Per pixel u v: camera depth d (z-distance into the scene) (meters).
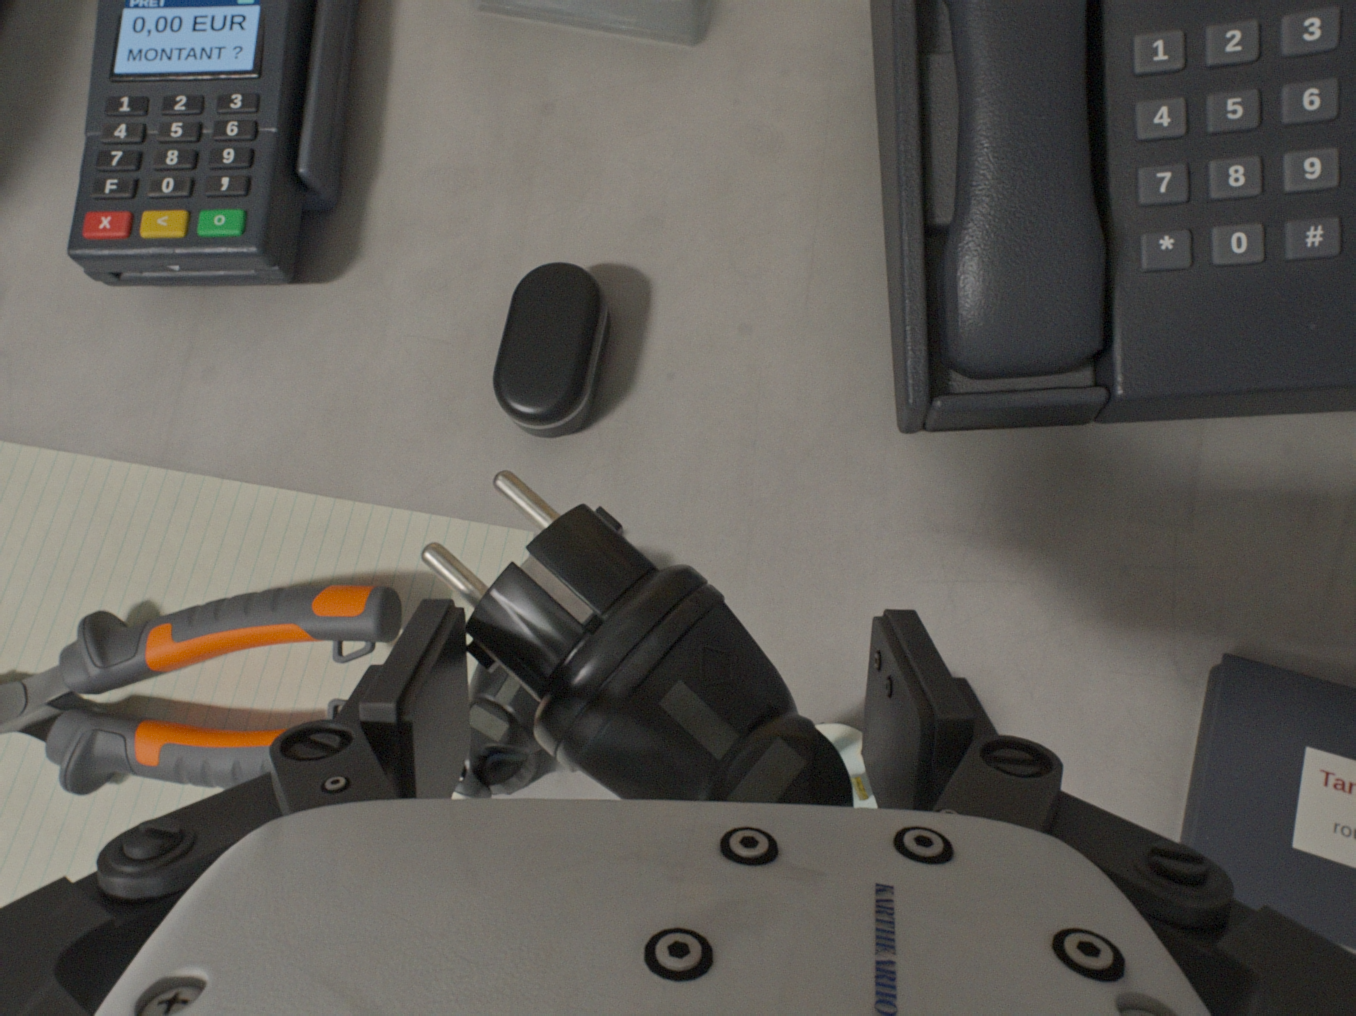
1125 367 0.339
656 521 0.377
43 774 0.376
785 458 0.378
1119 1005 0.090
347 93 0.436
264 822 0.132
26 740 0.381
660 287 0.402
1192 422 0.364
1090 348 0.331
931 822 0.114
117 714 0.362
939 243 0.363
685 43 0.431
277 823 0.112
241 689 0.377
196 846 0.127
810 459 0.376
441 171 0.428
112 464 0.408
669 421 0.387
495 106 0.434
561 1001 0.084
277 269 0.392
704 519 0.375
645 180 0.416
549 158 0.424
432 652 0.162
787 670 0.356
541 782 0.356
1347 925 0.305
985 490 0.366
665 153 0.418
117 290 0.430
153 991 0.090
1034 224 0.326
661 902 0.096
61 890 0.123
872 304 0.390
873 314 0.389
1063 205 0.324
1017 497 0.364
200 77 0.400
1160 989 0.091
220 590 0.388
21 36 0.469
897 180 0.352
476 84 0.438
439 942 0.091
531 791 0.355
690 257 0.405
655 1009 0.083
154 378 0.416
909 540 0.364
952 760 0.146
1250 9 0.340
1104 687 0.343
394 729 0.146
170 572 0.392
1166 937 0.122
